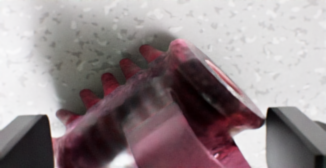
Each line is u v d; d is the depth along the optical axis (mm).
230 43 134
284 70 136
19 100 138
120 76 136
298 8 132
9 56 135
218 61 136
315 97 138
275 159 109
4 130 100
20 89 137
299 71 136
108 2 131
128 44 134
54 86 137
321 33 134
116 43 134
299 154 89
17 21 133
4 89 137
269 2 132
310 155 83
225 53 135
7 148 89
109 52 135
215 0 131
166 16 132
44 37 134
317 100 139
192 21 133
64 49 134
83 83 137
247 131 141
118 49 135
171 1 131
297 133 92
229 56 135
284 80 137
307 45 135
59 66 136
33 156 102
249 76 137
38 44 134
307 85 137
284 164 101
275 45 135
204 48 135
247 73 136
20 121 106
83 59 135
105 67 136
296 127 96
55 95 138
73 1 131
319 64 136
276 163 109
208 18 133
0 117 139
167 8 132
